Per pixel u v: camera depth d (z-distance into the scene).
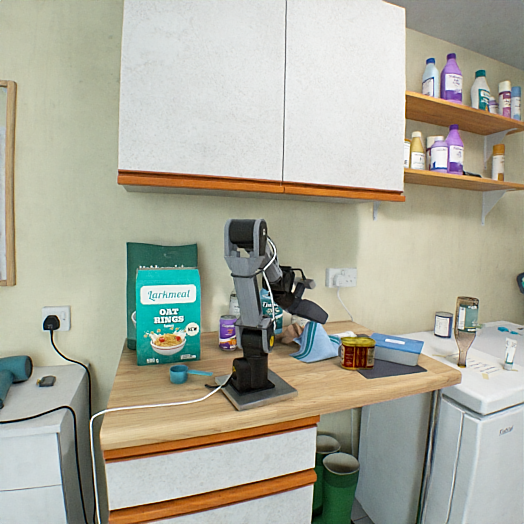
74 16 1.037
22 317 1.051
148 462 0.654
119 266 1.145
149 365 0.932
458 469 0.927
